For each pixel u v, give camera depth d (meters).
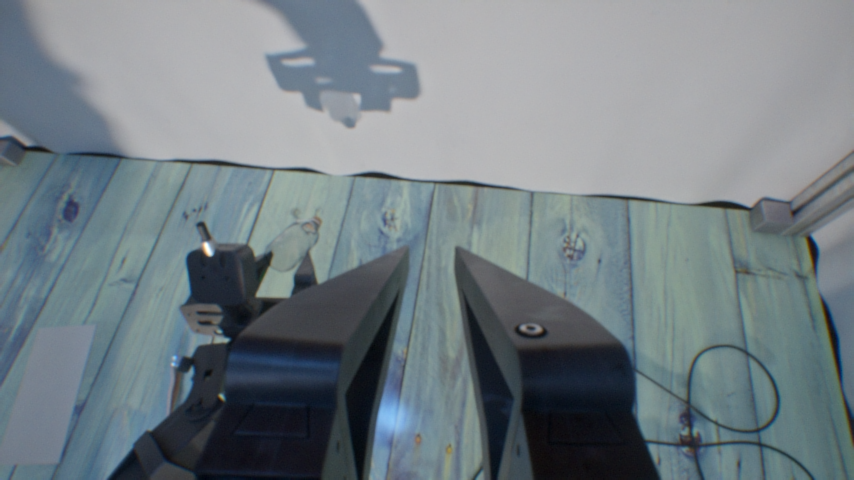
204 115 0.663
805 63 0.430
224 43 0.531
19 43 0.569
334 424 0.070
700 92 0.487
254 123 0.667
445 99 0.564
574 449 0.066
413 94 0.561
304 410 0.071
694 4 0.399
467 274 0.120
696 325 0.597
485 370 0.111
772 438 0.530
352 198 0.730
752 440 0.531
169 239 0.722
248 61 0.550
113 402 0.611
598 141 0.583
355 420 0.102
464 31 0.466
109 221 0.748
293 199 0.738
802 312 0.593
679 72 0.470
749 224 0.656
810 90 0.464
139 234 0.731
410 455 0.554
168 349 0.639
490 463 0.099
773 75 0.447
